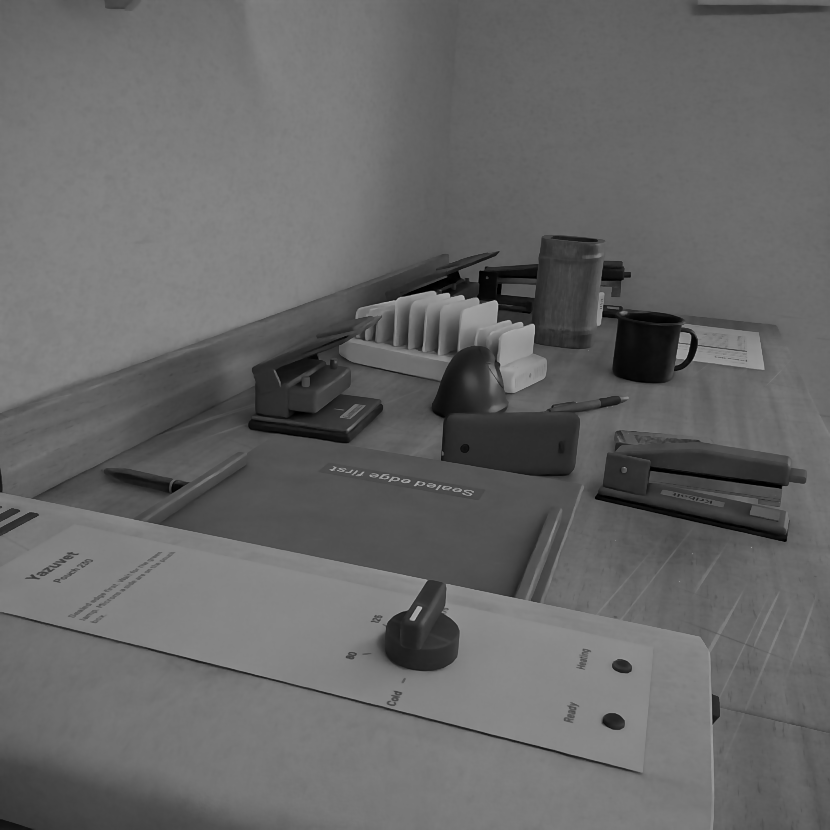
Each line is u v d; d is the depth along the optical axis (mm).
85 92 688
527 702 277
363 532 530
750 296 1604
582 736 263
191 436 809
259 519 539
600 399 977
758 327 1530
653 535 660
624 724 268
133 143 754
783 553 643
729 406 1022
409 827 245
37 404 651
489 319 1092
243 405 911
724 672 489
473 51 1633
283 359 810
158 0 759
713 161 1561
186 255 860
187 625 308
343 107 1178
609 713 272
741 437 909
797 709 460
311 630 310
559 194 1657
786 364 1257
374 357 1089
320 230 1164
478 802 248
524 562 505
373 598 334
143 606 318
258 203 987
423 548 514
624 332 1102
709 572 606
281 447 666
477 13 1613
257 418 834
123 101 733
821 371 1603
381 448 809
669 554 630
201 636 302
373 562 493
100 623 306
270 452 654
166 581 337
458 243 1743
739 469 672
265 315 1045
